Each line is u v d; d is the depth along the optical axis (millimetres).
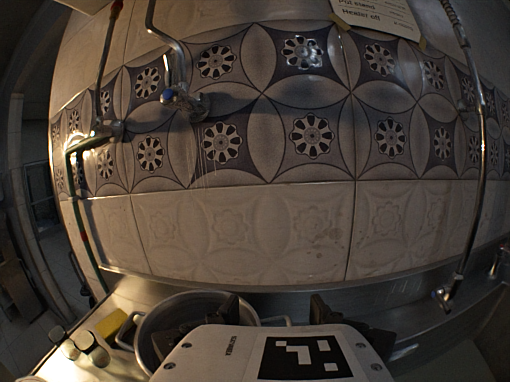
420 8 143
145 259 388
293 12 217
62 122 329
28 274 819
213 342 71
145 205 348
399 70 217
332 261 327
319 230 315
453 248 282
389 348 62
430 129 235
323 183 294
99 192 361
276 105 271
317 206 305
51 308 921
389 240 302
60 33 311
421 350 227
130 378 183
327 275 336
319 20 216
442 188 257
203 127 294
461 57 154
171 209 341
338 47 228
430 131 236
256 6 221
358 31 210
